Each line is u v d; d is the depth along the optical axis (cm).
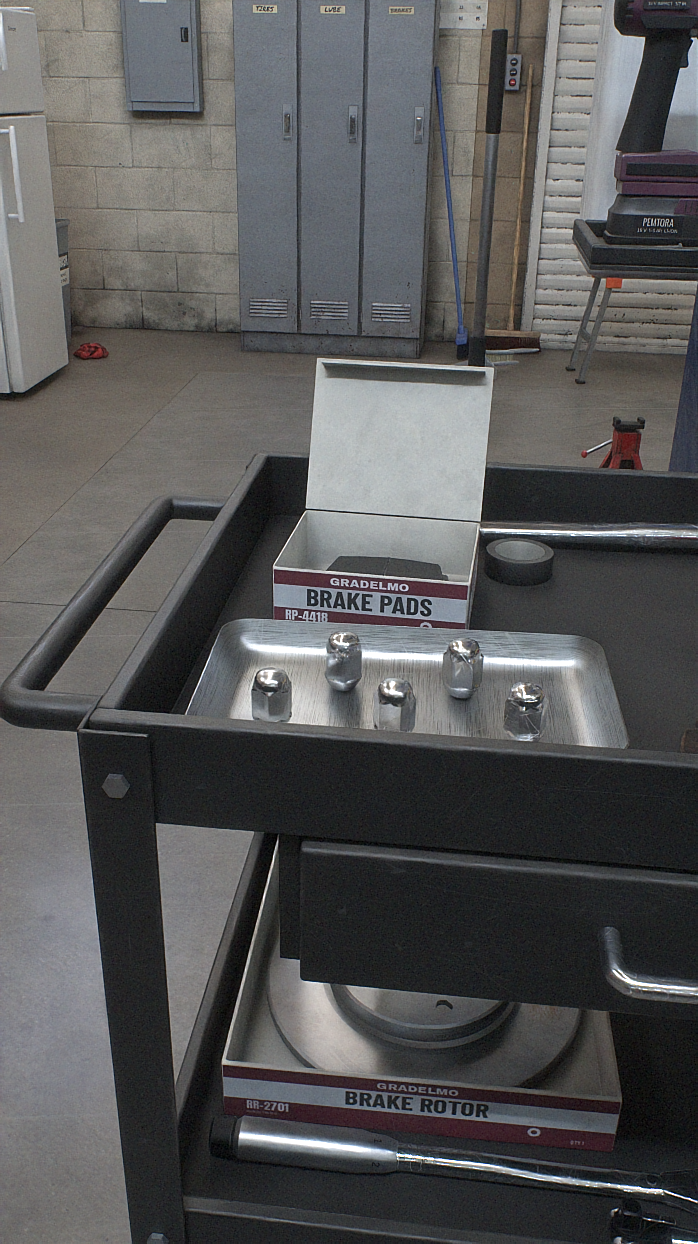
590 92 511.2
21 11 423.2
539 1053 86.0
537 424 435.0
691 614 79.3
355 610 74.2
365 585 73.3
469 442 81.8
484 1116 79.7
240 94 493.1
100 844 57.3
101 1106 141.2
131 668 59.1
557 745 52.8
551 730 62.8
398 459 82.7
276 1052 86.9
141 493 353.7
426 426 82.2
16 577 291.9
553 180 529.2
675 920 55.2
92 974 162.1
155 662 62.1
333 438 83.3
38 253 454.9
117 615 272.0
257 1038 88.2
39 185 451.2
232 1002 92.6
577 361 538.5
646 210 116.4
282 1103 81.3
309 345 541.6
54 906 175.3
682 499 91.6
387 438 82.7
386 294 524.3
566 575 85.3
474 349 282.0
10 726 224.2
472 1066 84.8
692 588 83.5
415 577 80.1
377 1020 87.0
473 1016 86.7
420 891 56.3
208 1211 70.6
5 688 62.0
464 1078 83.7
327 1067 84.4
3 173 416.4
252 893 101.1
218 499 91.0
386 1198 76.5
